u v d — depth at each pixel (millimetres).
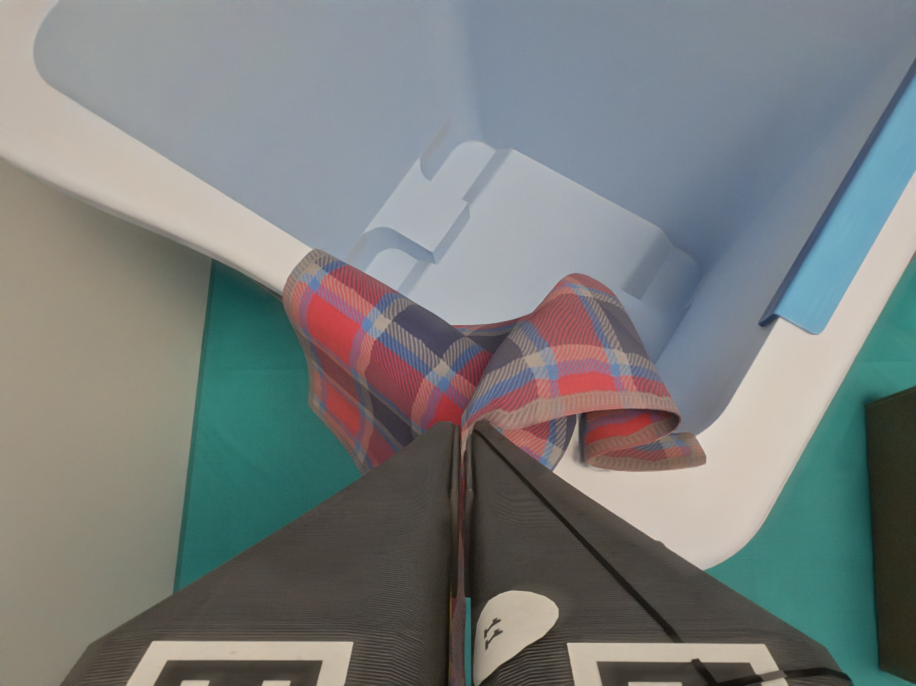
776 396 192
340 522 84
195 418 560
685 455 183
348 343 209
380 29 424
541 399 135
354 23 400
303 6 358
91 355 430
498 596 70
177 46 305
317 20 372
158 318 508
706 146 433
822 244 201
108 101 286
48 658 388
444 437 119
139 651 59
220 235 221
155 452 502
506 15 438
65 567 403
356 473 536
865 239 200
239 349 572
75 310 415
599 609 66
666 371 392
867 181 205
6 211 361
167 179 228
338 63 406
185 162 341
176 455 532
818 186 275
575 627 63
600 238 550
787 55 340
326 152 442
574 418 183
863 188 204
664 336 497
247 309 581
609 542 79
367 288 210
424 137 544
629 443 174
